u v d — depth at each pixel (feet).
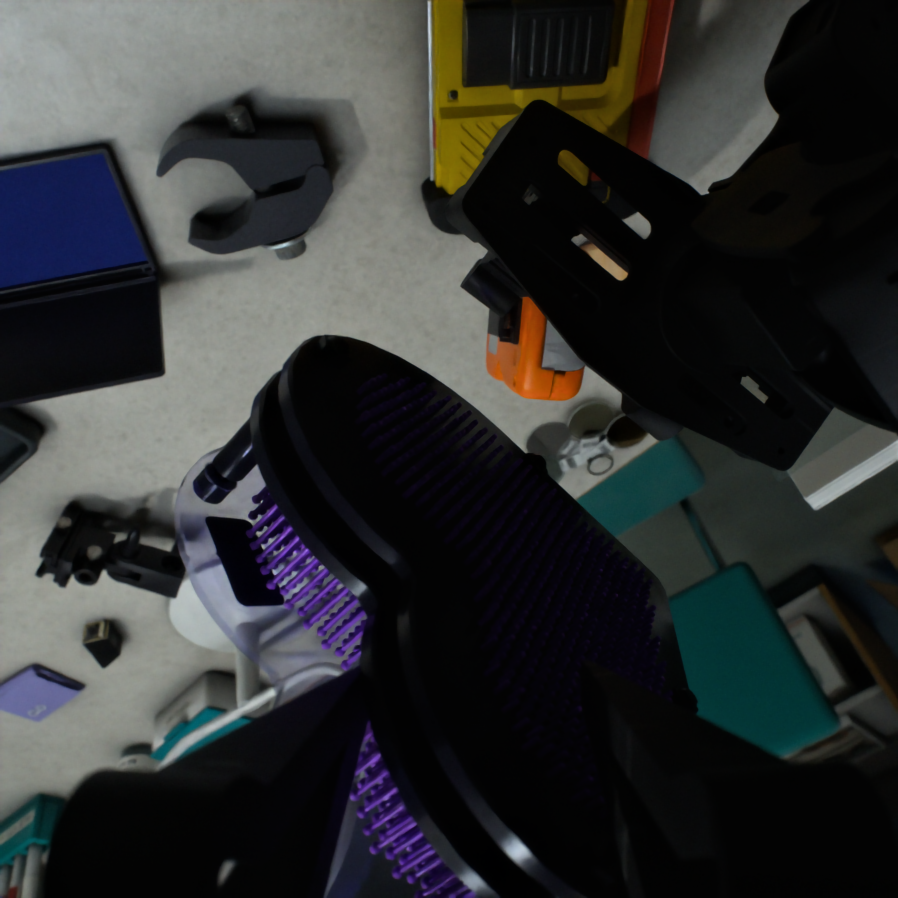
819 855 0.304
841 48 0.756
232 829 0.334
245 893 0.432
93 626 2.483
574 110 1.587
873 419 0.638
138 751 3.033
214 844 0.317
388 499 0.605
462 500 0.659
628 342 0.891
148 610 2.501
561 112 0.829
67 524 2.077
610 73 1.571
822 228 0.532
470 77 1.487
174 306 1.818
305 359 0.657
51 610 2.420
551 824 0.490
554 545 0.763
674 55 1.644
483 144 1.602
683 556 7.015
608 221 0.861
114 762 3.054
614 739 0.469
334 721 0.477
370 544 0.572
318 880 0.448
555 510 0.791
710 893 0.422
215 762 0.402
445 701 0.495
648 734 0.422
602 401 2.258
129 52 1.460
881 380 0.555
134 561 2.128
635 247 0.874
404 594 0.556
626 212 1.750
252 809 0.355
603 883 0.481
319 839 0.453
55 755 2.948
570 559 0.768
